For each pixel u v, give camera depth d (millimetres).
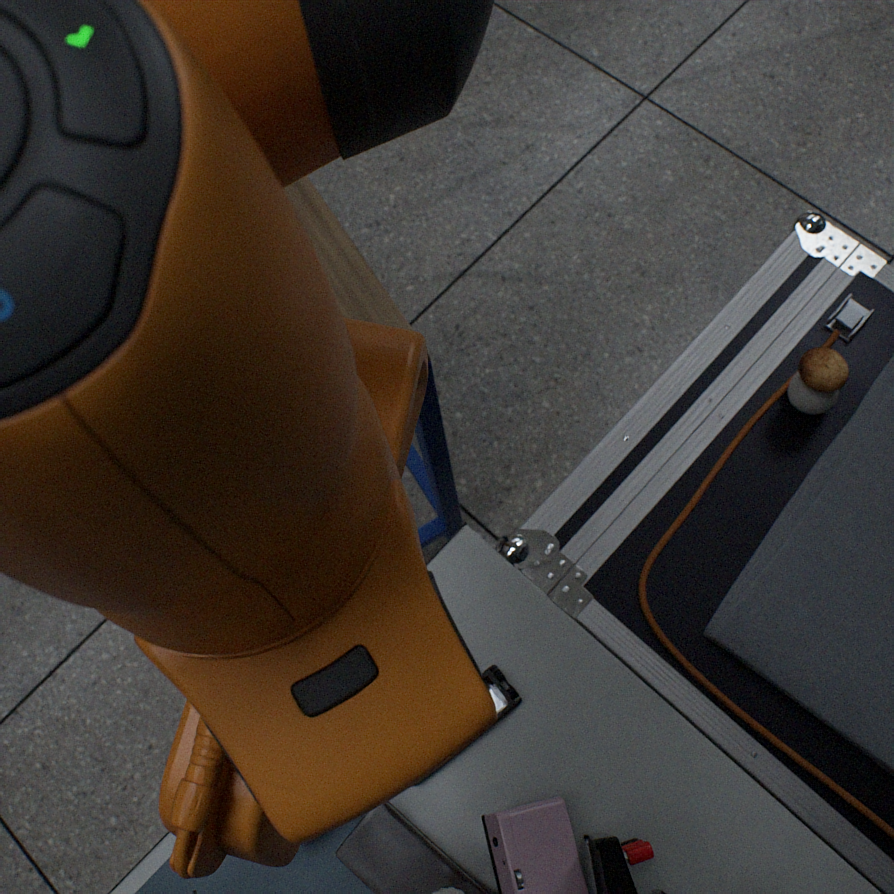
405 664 226
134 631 211
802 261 1122
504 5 2200
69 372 112
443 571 776
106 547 140
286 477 158
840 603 952
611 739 712
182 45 121
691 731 708
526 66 2121
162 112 115
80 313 110
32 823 1596
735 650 948
